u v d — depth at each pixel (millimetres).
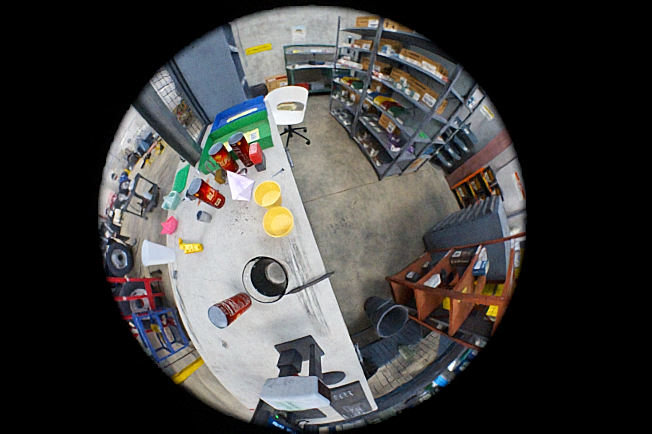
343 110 1772
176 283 256
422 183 1553
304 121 1895
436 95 361
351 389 143
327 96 2303
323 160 1609
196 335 201
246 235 314
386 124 1176
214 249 301
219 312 153
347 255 1274
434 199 1477
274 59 1216
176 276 261
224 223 323
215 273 281
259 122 452
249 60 1029
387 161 1517
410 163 1267
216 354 186
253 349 216
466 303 298
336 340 234
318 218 1385
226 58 174
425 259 1134
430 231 1162
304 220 326
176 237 306
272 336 236
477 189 920
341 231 1345
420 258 1142
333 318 255
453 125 515
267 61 1216
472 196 1195
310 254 302
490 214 333
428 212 1412
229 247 304
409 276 1022
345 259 1263
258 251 303
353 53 1213
